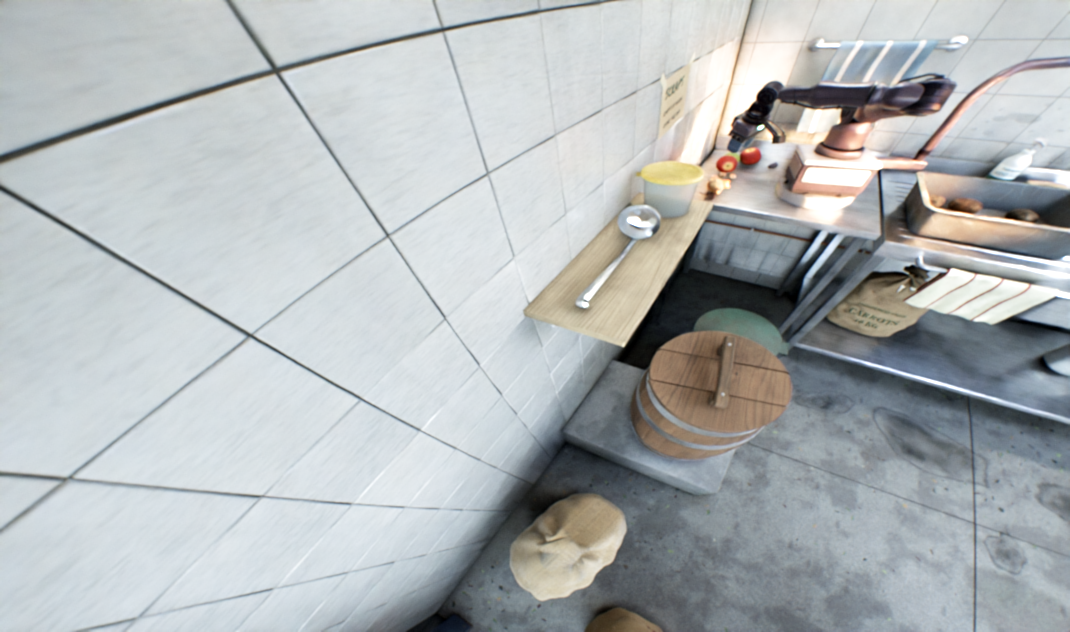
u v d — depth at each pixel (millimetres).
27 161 114
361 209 257
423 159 280
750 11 915
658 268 597
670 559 1095
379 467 432
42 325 137
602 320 534
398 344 367
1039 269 689
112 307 157
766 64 1013
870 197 980
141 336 173
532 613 1040
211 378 216
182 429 211
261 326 236
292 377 272
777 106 1108
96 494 180
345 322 295
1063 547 890
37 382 142
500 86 304
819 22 859
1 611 157
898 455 1184
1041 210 790
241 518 280
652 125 674
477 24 253
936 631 827
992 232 726
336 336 294
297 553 362
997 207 839
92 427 168
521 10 275
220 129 161
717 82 966
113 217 143
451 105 273
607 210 681
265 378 251
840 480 1167
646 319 1775
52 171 120
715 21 708
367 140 231
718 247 1824
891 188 1006
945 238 799
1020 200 800
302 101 185
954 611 848
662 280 575
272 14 152
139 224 152
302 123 191
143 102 133
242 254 201
